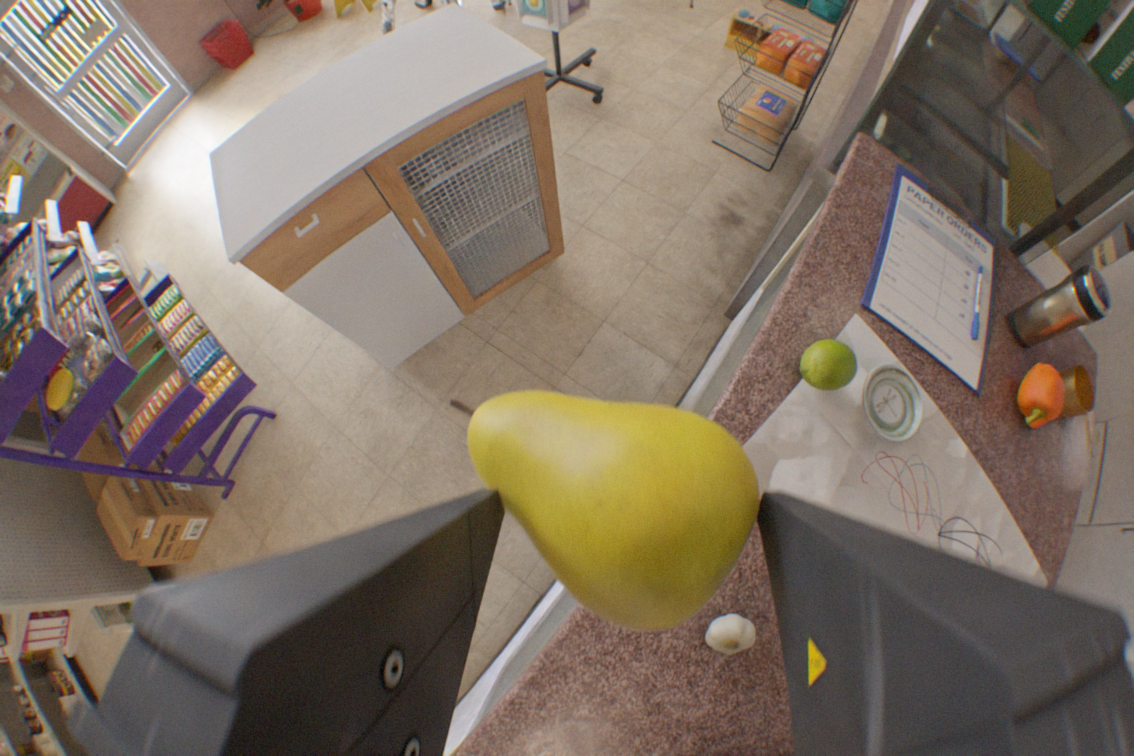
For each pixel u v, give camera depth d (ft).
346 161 2.179
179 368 3.397
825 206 1.655
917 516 1.298
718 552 0.296
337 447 4.729
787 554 0.284
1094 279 0.902
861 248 1.585
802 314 1.521
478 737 1.198
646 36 6.367
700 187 5.370
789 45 3.880
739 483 0.320
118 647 3.993
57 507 3.123
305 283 2.740
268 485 4.648
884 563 0.168
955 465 1.331
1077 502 1.203
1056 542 1.175
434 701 0.226
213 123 6.785
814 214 2.617
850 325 1.498
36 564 2.208
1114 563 1.917
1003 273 1.534
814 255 1.582
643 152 5.562
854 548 0.195
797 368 1.470
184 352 4.135
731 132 5.224
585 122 5.763
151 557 3.631
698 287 4.998
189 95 7.480
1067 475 1.248
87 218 5.952
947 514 1.286
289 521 4.527
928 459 1.348
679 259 5.101
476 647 4.114
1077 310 1.005
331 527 4.496
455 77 2.317
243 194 2.205
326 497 4.586
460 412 4.763
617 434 0.347
